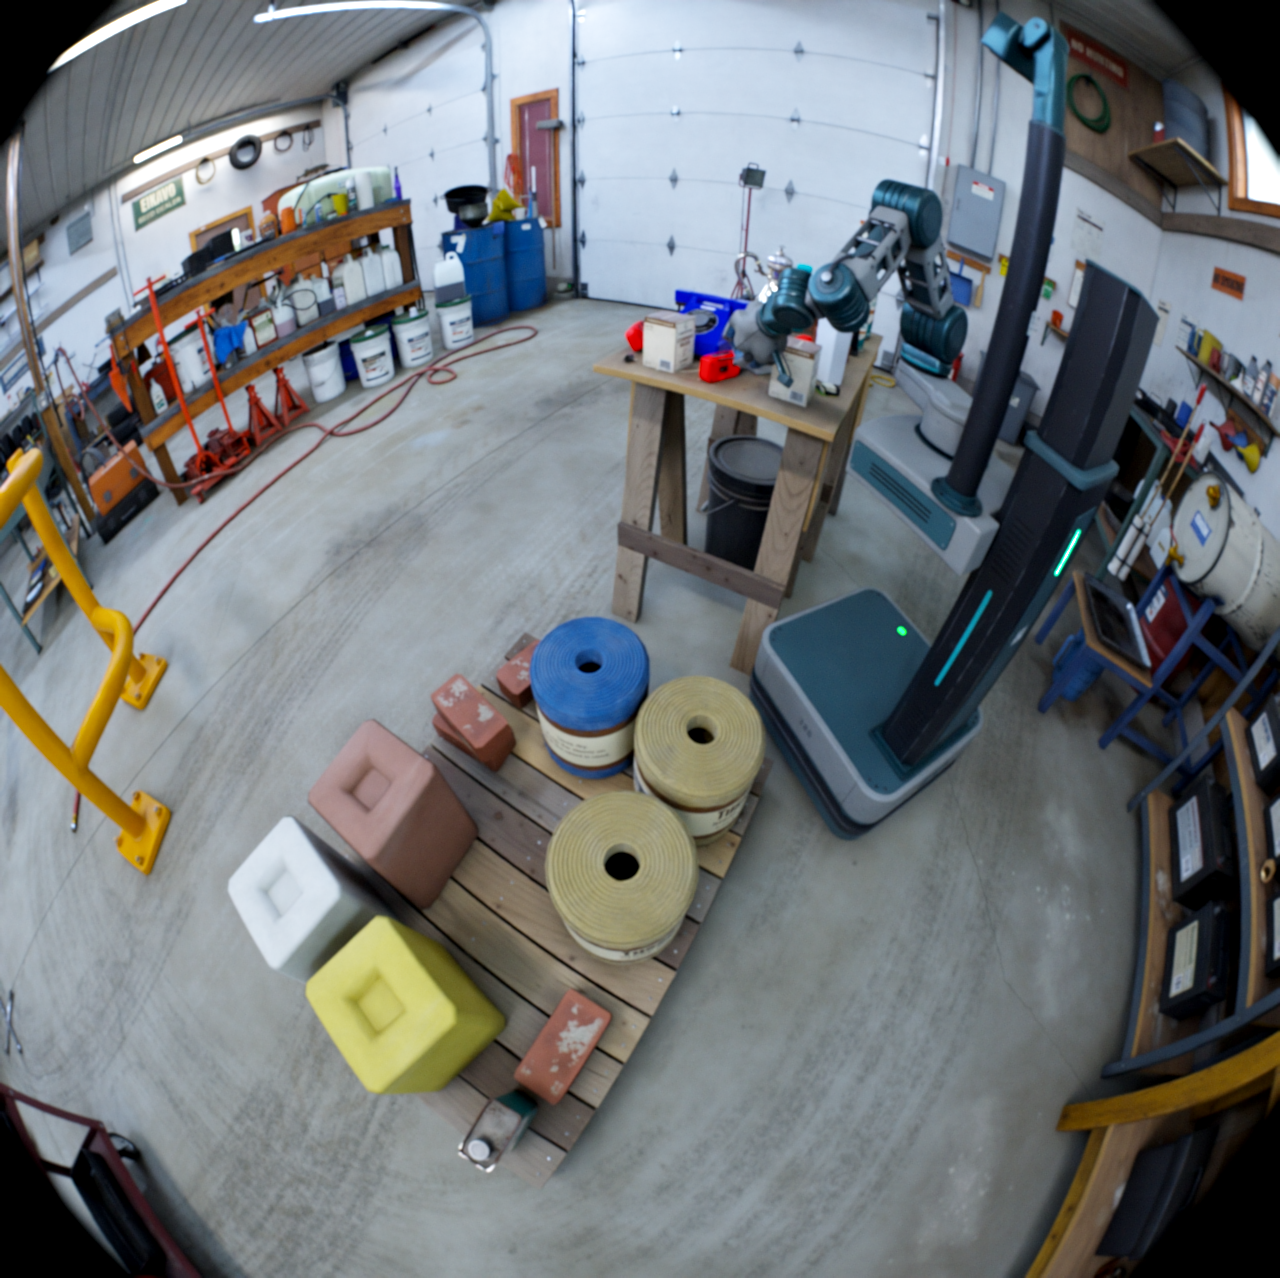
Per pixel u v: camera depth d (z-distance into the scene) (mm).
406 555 1753
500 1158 471
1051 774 1145
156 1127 354
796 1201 538
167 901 820
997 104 1452
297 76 2612
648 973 803
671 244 3656
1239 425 776
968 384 3021
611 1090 733
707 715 897
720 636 1510
